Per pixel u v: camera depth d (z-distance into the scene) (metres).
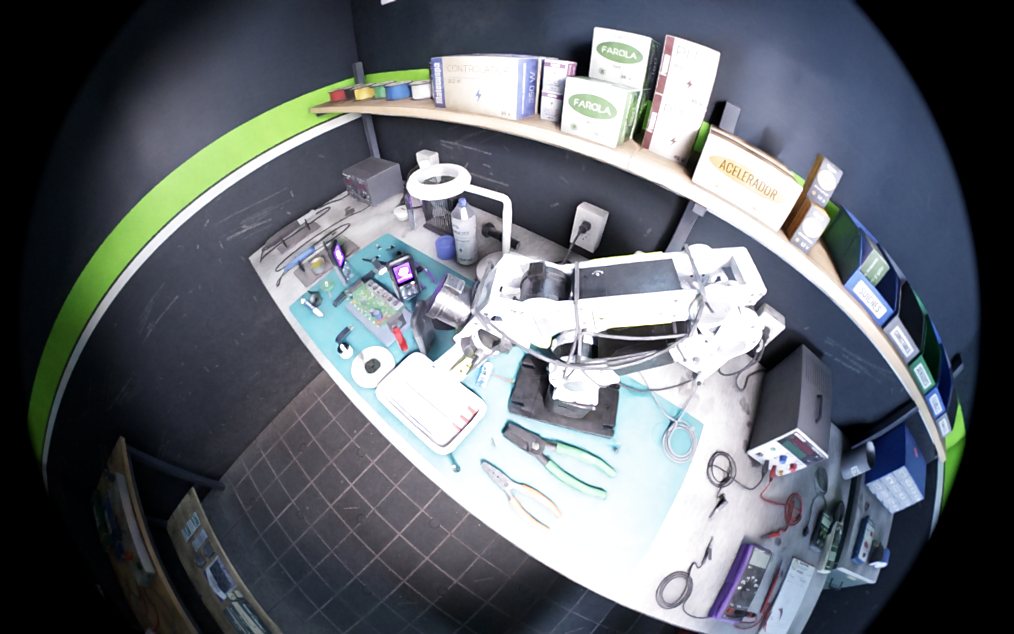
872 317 0.178
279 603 0.693
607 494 0.448
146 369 0.559
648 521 0.409
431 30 0.531
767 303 0.509
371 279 0.751
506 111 0.404
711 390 0.561
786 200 0.224
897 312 0.133
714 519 0.391
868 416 0.338
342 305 0.698
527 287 0.325
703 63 0.210
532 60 0.341
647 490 0.445
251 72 0.462
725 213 0.290
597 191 0.655
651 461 0.478
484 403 0.557
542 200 0.783
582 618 0.794
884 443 0.257
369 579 0.889
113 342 0.391
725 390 0.559
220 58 0.332
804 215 0.215
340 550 0.956
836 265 0.235
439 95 0.451
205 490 0.940
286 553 0.887
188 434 0.808
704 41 0.256
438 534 1.054
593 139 0.358
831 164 0.160
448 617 0.809
